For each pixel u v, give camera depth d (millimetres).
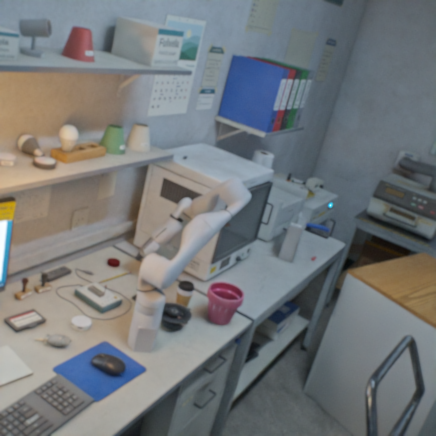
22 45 1661
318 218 3533
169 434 1940
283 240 3013
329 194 3721
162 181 2347
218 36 2586
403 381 2584
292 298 3756
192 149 2528
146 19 2104
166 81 2363
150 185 2384
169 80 2379
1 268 1723
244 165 2489
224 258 2425
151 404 1612
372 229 3737
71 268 2206
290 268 2701
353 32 4188
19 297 1918
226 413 2368
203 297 2244
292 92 2837
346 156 4533
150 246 2194
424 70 4102
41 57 1540
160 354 1833
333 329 2868
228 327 2083
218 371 2142
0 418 1398
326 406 2938
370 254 4087
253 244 2864
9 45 1382
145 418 1966
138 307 1772
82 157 1832
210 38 2534
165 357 1825
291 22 3198
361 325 2737
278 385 3057
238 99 2785
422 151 4227
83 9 1817
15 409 1438
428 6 4001
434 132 4155
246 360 2821
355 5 3997
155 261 1725
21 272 2056
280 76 2652
